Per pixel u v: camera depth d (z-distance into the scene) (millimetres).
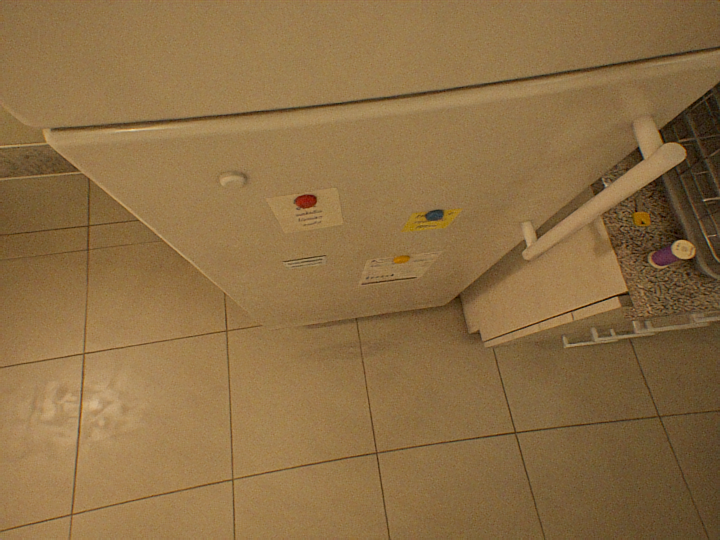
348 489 1398
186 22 277
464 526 1378
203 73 317
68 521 1368
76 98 327
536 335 1155
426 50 328
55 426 1440
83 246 1611
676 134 746
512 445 1445
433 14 298
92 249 1609
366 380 1492
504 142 475
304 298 1051
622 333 1559
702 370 1530
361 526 1371
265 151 420
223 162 428
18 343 1511
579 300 855
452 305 1573
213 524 1367
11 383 1475
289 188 499
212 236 601
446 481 1411
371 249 761
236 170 446
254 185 480
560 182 603
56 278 1576
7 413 1450
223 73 319
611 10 325
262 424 1446
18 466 1408
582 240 818
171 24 277
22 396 1464
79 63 298
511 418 1470
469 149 476
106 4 261
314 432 1442
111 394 1468
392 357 1515
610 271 756
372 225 650
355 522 1374
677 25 353
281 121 385
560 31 334
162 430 1438
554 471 1428
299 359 1507
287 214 565
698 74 419
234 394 1471
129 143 383
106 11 265
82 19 269
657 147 460
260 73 324
